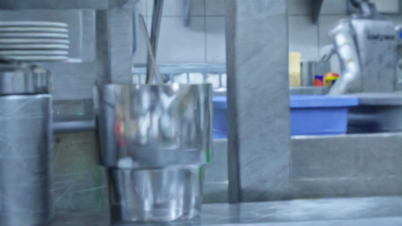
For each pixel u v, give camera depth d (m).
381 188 1.992
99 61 1.898
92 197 0.868
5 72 0.580
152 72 0.660
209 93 0.614
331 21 4.488
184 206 0.607
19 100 0.584
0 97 0.580
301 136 1.967
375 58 3.553
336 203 0.671
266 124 0.732
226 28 0.756
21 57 2.089
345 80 3.428
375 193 1.990
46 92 0.607
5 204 0.582
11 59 0.602
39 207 0.595
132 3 1.716
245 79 0.728
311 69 3.838
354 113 2.289
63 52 2.174
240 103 0.728
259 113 0.731
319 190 1.972
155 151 0.592
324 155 1.972
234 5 0.728
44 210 0.599
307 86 3.834
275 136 0.733
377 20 3.573
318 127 2.091
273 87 0.732
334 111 2.092
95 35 1.897
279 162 0.734
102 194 0.886
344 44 3.467
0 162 0.580
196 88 0.602
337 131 2.098
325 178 1.974
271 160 0.733
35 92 0.591
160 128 0.592
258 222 0.590
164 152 0.593
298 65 4.006
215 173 1.938
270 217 0.610
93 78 1.897
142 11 4.353
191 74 3.802
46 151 0.601
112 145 0.600
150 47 0.662
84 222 0.605
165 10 4.369
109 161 0.603
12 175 0.583
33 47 2.102
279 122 0.733
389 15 4.530
